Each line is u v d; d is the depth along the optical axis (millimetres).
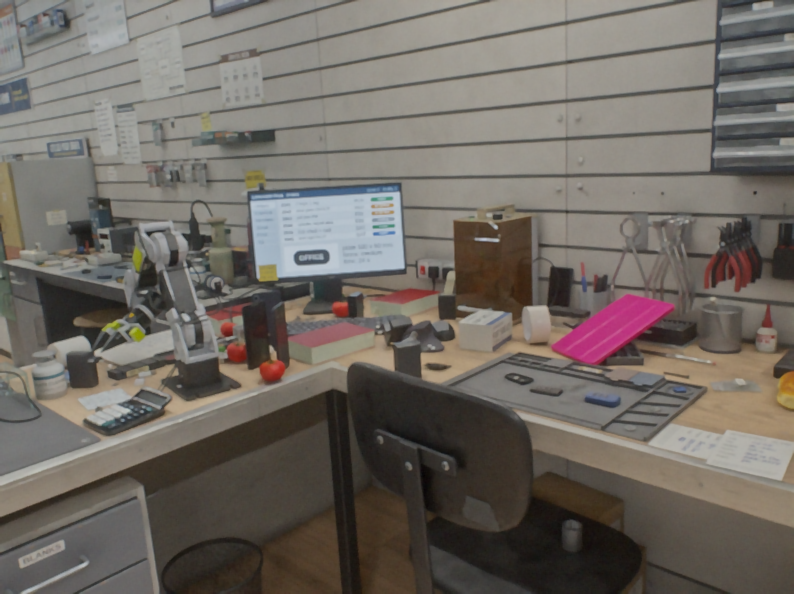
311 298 2369
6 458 1224
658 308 1592
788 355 1444
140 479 2008
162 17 3139
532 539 1439
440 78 2118
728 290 1648
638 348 1648
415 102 2205
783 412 1234
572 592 1258
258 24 2674
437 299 2190
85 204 3943
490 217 1927
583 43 1777
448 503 1136
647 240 1763
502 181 2034
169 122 3245
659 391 1342
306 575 2188
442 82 2115
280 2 2559
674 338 1636
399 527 2433
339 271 2227
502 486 1052
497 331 1702
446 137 2146
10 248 3852
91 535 1272
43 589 1218
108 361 1786
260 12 2651
